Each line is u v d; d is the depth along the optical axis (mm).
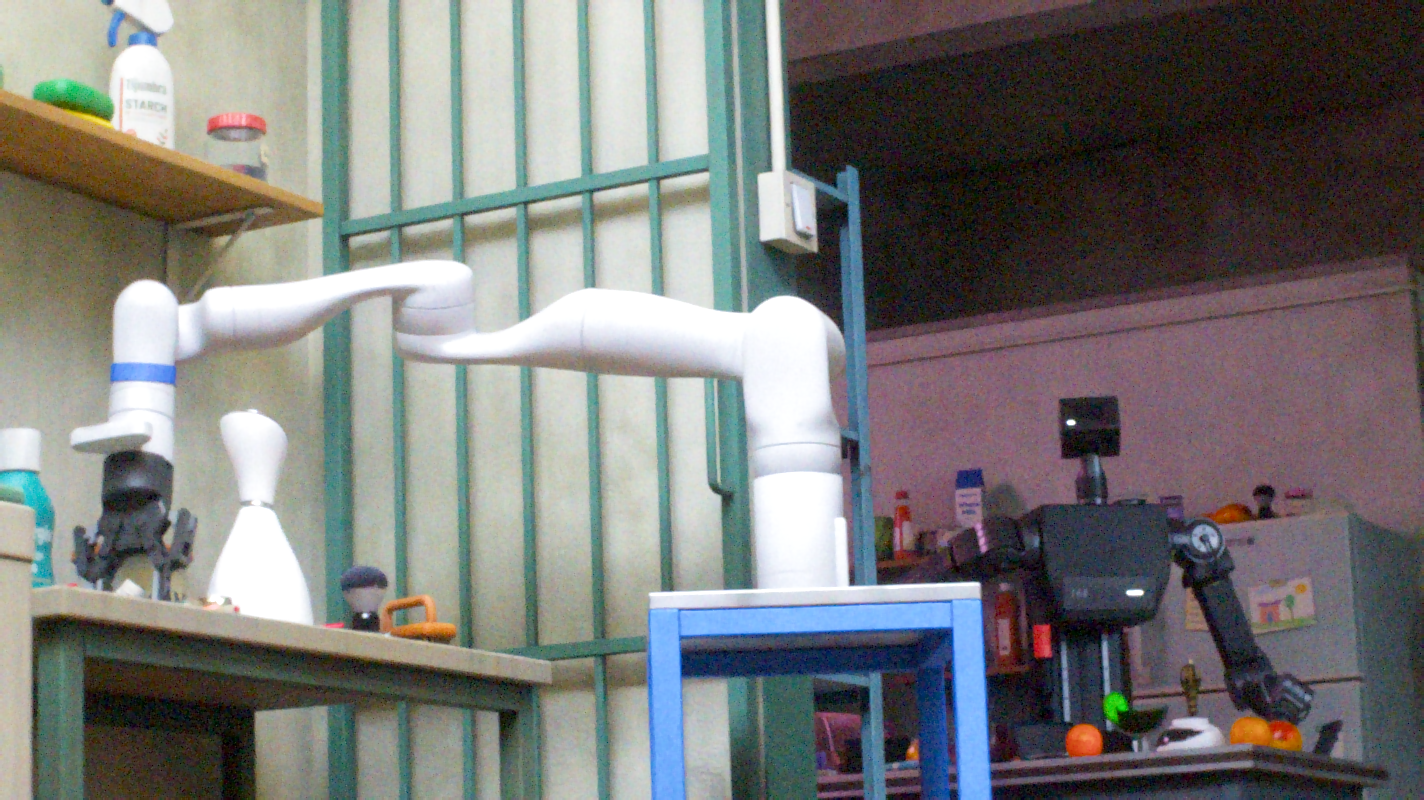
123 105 3372
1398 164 10075
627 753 3453
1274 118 10268
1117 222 10543
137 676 3080
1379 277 7354
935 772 3218
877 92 9824
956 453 7837
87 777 3284
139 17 3408
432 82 3734
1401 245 10028
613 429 3528
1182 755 4802
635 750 3448
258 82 3734
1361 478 7299
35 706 3134
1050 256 10648
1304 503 6874
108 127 3188
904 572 7744
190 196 3415
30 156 3228
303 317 3212
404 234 3718
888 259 10959
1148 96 9966
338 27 3765
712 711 3408
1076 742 4946
